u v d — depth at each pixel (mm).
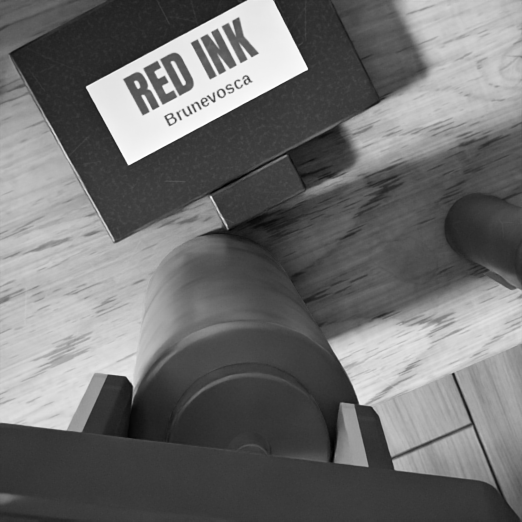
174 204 387
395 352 420
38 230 403
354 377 420
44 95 378
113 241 387
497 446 1211
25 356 410
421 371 421
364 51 402
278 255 411
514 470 1217
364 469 187
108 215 385
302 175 407
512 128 410
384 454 223
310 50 382
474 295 418
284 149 386
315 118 386
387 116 406
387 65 403
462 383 1197
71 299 408
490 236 357
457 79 406
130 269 408
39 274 405
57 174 400
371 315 417
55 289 407
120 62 378
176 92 380
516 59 406
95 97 379
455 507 179
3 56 393
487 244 359
